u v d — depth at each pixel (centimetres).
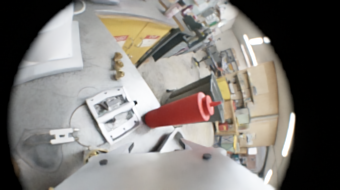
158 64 174.8
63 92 15.1
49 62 11.8
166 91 175.1
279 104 154.6
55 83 14.0
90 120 18.4
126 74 25.3
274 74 132.3
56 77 14.0
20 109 9.0
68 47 13.8
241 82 218.2
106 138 19.4
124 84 24.6
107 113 18.9
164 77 180.0
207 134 286.7
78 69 16.8
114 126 21.7
